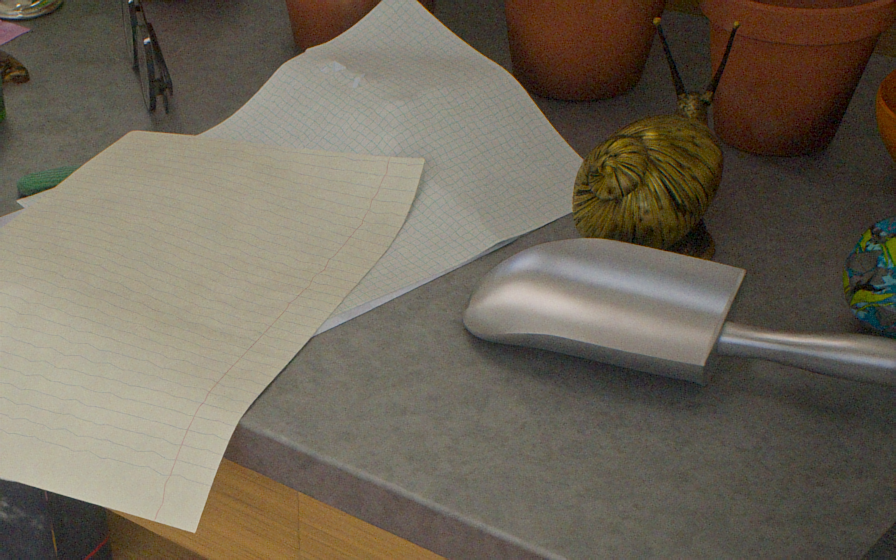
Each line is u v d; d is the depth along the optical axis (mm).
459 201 870
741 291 750
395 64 939
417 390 757
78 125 1010
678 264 763
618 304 779
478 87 915
